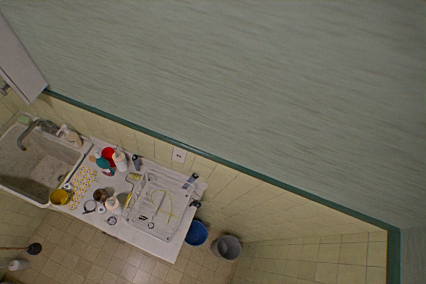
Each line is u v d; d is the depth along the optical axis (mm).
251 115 484
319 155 506
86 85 662
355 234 770
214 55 390
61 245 1722
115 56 499
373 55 291
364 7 254
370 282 646
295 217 873
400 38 265
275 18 301
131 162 1061
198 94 495
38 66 682
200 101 513
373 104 349
